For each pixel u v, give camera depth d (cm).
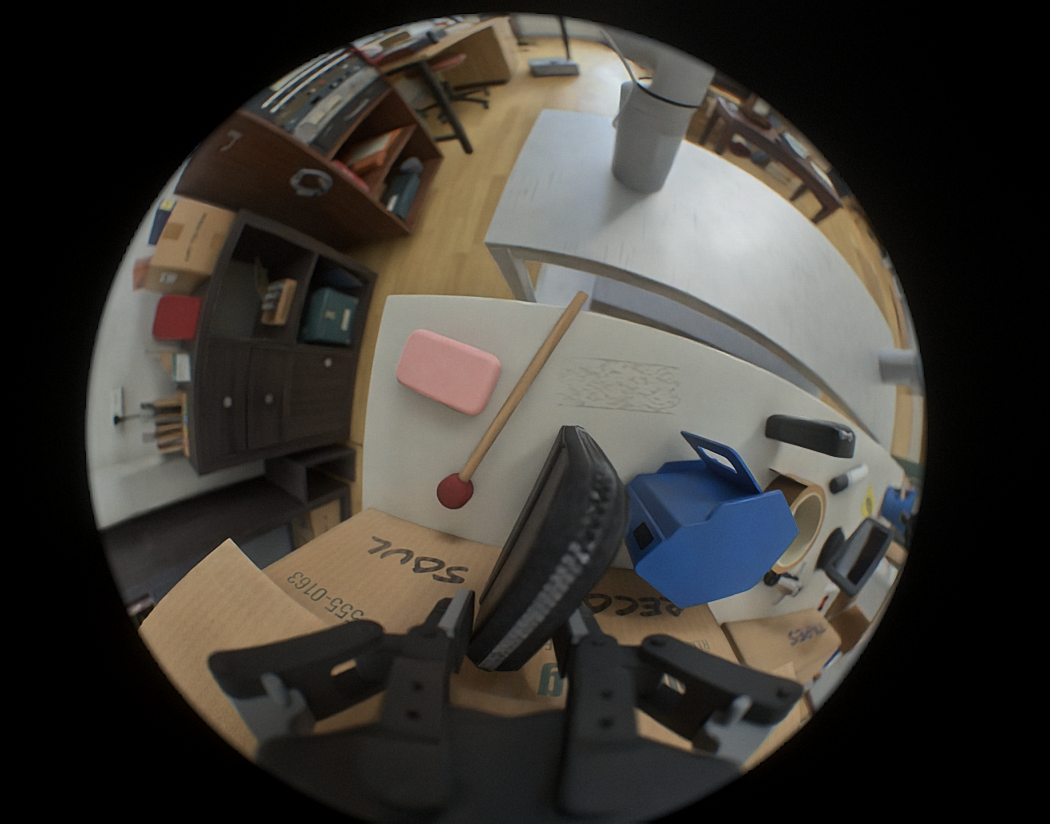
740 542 10.9
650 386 20.3
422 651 5.4
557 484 8.2
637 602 17.1
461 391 20.8
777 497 10.1
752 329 27.4
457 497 21.7
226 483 67.5
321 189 46.1
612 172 27.2
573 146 27.6
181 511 41.7
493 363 20.3
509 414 21.5
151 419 24.5
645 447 21.0
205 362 37.7
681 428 20.1
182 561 26.9
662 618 14.9
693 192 24.8
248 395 56.5
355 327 102.3
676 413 20.1
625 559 22.4
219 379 44.2
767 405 17.7
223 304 55.9
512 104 73.1
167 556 22.7
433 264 96.3
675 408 20.0
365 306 101.0
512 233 32.5
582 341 21.0
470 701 6.2
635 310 62.5
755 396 18.0
